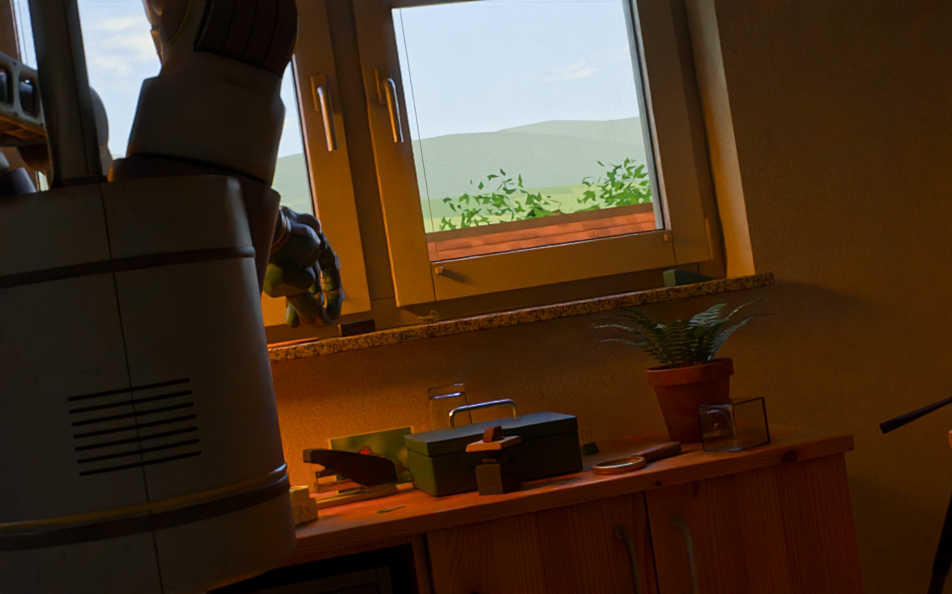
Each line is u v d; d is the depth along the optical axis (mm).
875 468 2919
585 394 2775
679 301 2827
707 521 2337
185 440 1441
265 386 1552
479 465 2308
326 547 2163
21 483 1414
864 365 2919
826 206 2908
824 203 2907
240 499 1477
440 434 2435
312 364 2652
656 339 2644
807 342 2890
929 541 2944
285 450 2636
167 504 1425
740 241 2909
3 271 1408
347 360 2667
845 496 2397
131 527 1412
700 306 2837
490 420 2550
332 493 2594
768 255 2875
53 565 1410
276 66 1653
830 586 2386
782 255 2882
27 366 1407
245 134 1601
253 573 1483
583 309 2745
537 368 2754
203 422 1455
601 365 2785
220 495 1461
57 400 1406
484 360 2729
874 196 2935
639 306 2807
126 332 1419
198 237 1475
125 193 1426
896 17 2959
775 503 2366
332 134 2727
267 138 1626
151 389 1426
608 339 2651
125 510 1410
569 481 2313
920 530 2940
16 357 1409
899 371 2938
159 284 1438
